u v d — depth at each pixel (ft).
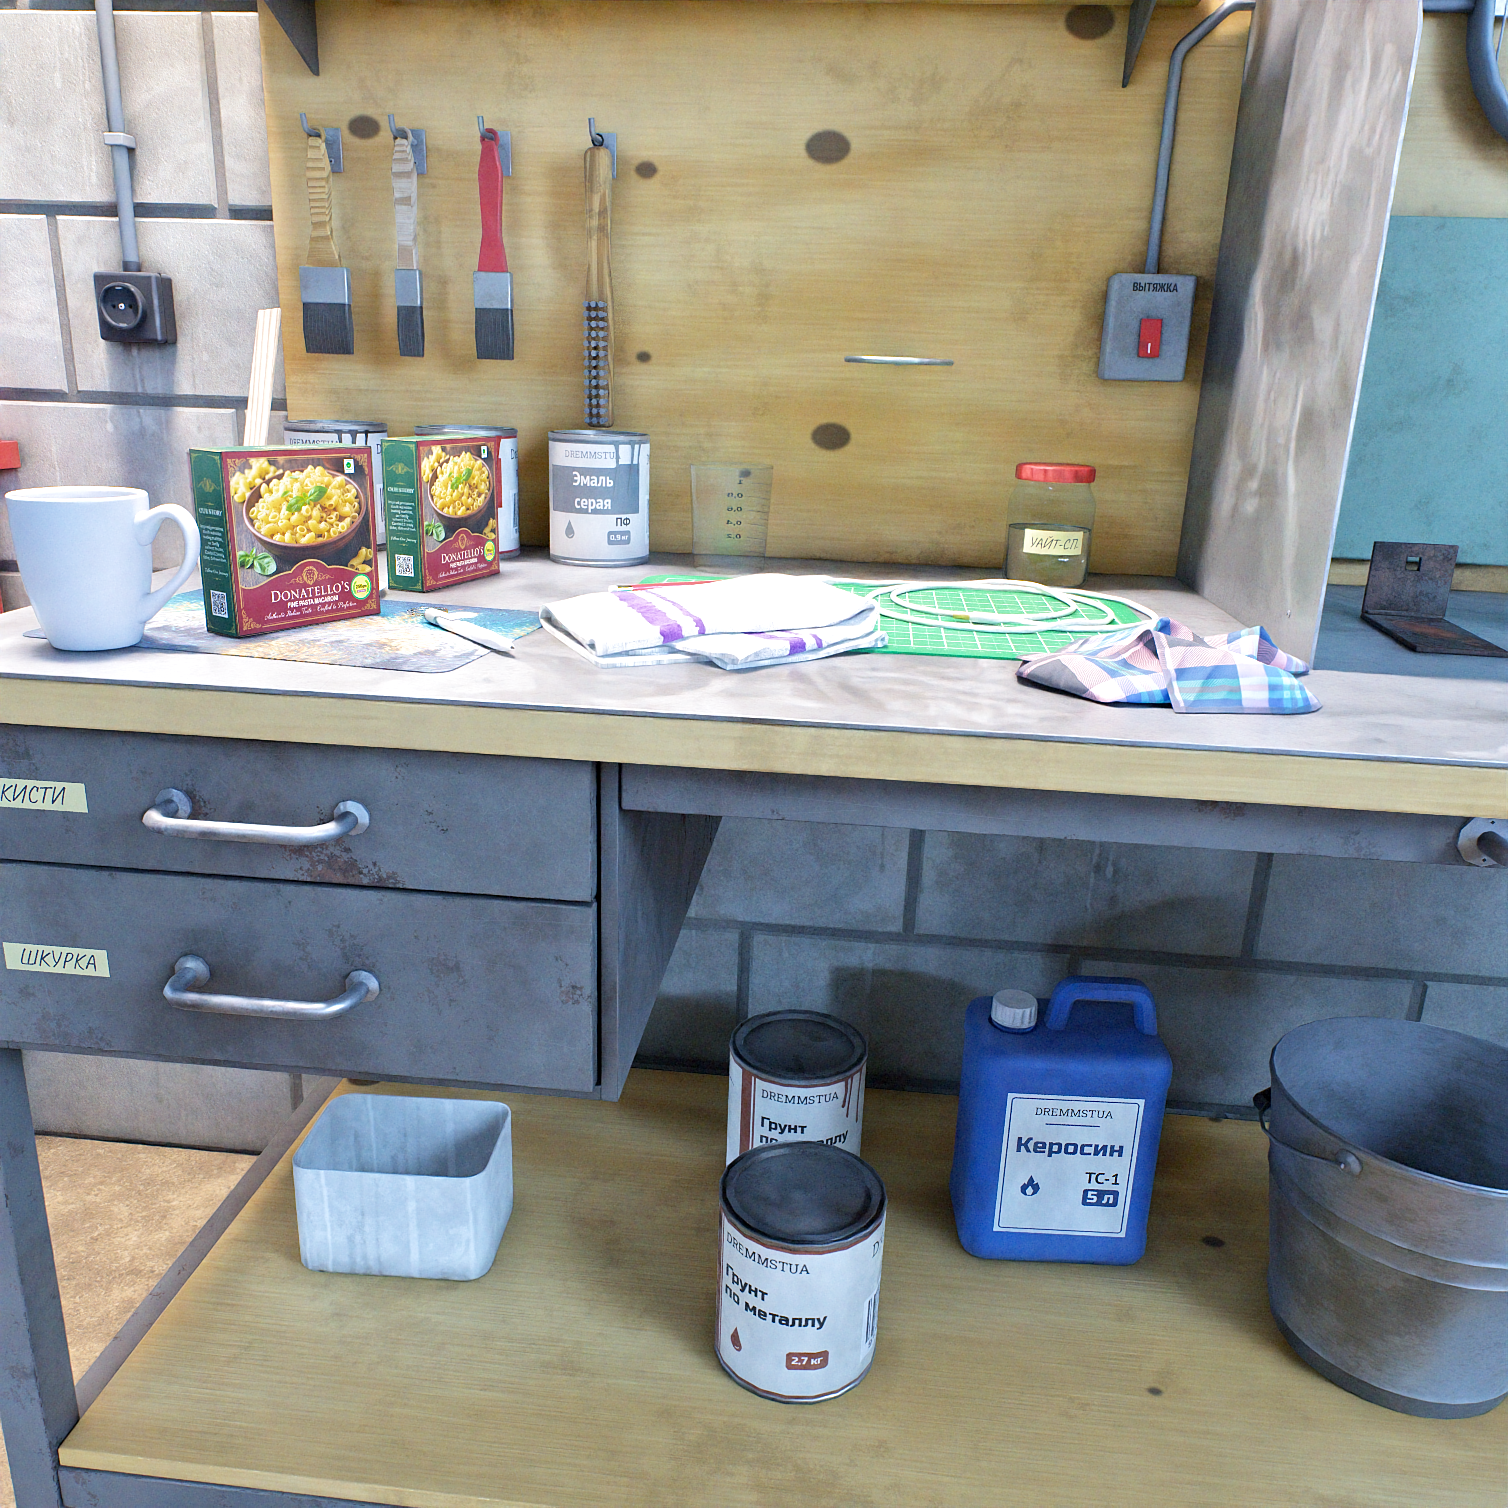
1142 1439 3.439
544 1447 3.346
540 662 2.773
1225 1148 4.769
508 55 4.075
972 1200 4.066
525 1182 4.428
